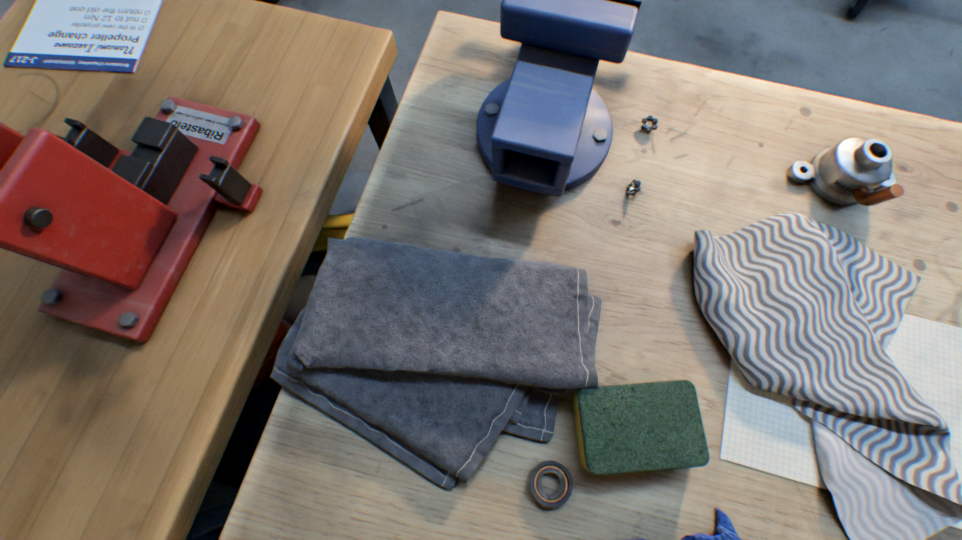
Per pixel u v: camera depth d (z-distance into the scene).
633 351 0.398
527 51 0.390
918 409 0.363
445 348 0.366
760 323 0.381
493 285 0.389
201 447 0.375
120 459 0.372
